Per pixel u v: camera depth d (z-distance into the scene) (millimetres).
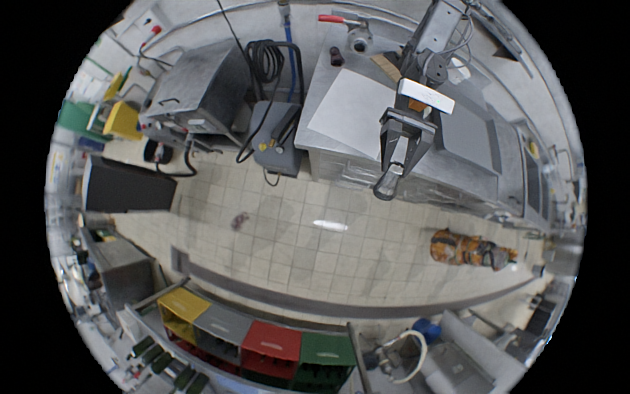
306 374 828
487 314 1269
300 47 671
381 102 454
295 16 449
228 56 513
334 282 1321
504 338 432
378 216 1339
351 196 1346
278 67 654
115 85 344
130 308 462
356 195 1346
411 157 275
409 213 1339
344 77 458
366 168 599
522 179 452
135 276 930
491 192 444
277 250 1333
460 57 366
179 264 1435
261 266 1328
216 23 422
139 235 1338
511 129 463
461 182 446
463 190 455
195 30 421
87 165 318
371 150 449
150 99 618
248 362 820
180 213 1346
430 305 1303
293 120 620
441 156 449
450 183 446
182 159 1366
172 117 531
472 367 383
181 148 1130
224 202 1348
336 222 1339
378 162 457
